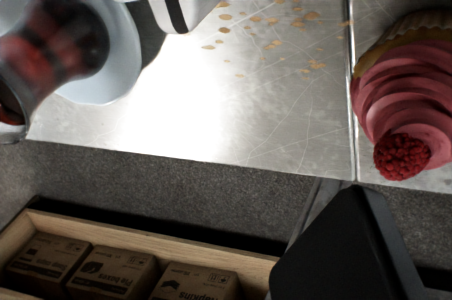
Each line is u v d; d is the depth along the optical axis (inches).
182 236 75.89
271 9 10.55
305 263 4.10
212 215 73.12
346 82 10.90
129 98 13.60
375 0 9.64
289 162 12.82
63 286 76.51
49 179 83.15
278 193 65.56
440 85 7.89
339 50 10.52
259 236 71.97
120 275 74.63
